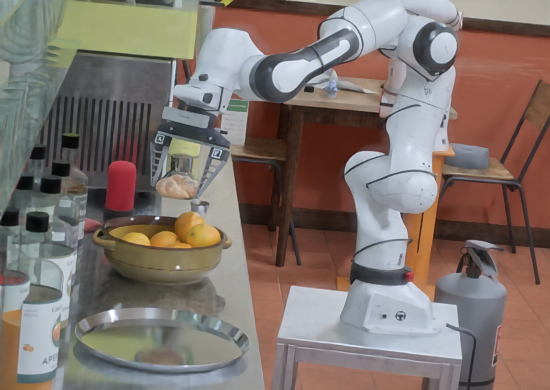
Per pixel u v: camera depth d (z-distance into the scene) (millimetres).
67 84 3596
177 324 2810
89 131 3626
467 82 6959
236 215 3650
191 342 2721
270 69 3008
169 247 3137
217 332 2789
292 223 6425
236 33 3063
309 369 5223
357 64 6904
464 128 7010
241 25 6826
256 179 7003
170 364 2601
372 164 3370
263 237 6843
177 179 3078
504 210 7119
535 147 6461
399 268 3397
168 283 3051
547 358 5598
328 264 6522
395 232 3373
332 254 6684
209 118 3054
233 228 3530
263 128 6947
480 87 6968
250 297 3026
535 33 6910
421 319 3400
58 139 3626
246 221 7041
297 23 6841
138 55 3628
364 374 5231
